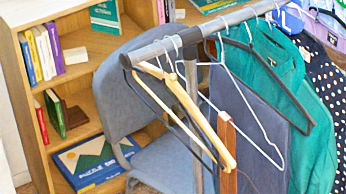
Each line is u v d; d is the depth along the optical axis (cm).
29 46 260.0
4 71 285.0
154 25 279.6
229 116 157.1
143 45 261.0
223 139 159.6
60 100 282.8
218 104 171.6
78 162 314.4
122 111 259.2
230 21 142.8
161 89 272.6
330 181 152.7
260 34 156.6
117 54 256.2
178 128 276.2
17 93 278.1
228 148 164.5
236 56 167.2
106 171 308.9
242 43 153.1
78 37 290.8
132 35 289.2
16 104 288.3
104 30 291.6
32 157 300.6
